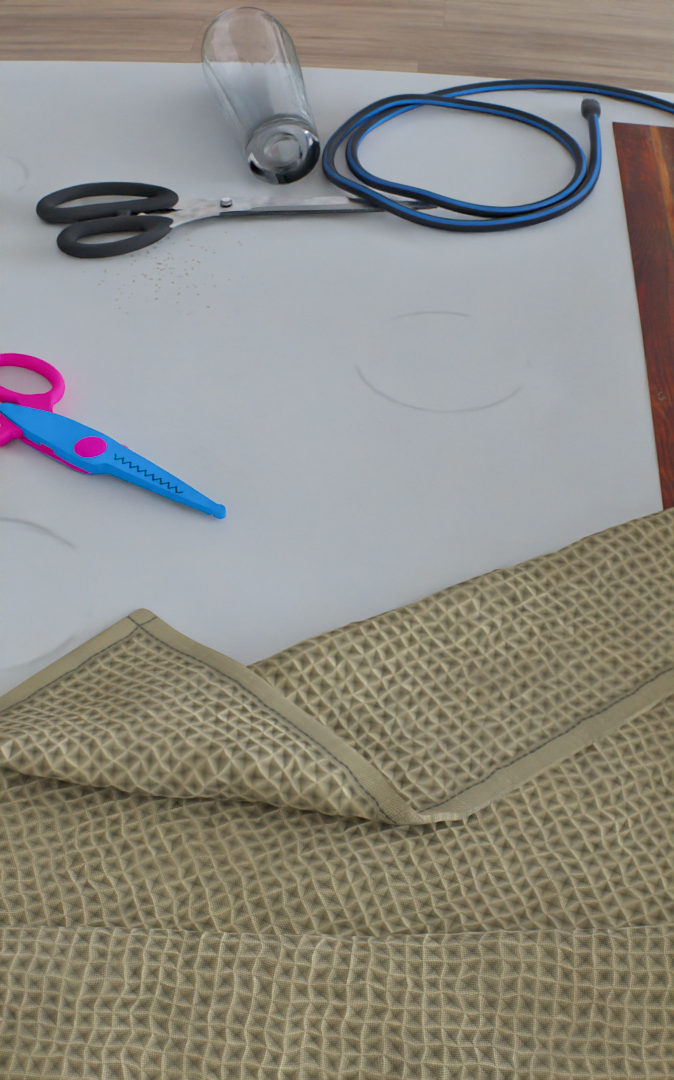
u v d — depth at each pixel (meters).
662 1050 0.416
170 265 0.743
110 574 0.573
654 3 3.031
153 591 0.566
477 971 0.426
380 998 0.419
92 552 0.582
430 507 0.605
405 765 0.497
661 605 0.555
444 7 2.960
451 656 0.534
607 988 0.423
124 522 0.595
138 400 0.657
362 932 0.450
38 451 0.629
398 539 0.590
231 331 0.698
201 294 0.722
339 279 0.734
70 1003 0.415
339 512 0.602
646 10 2.995
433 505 0.606
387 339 0.695
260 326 0.702
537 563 0.566
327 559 0.581
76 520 0.596
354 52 2.765
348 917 0.454
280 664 0.524
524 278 0.739
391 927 0.452
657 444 0.638
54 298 0.719
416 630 0.539
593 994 0.422
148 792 0.482
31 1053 0.403
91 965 0.424
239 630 0.551
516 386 0.669
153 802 0.487
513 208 0.779
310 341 0.693
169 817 0.482
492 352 0.689
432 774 0.495
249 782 0.478
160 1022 0.412
